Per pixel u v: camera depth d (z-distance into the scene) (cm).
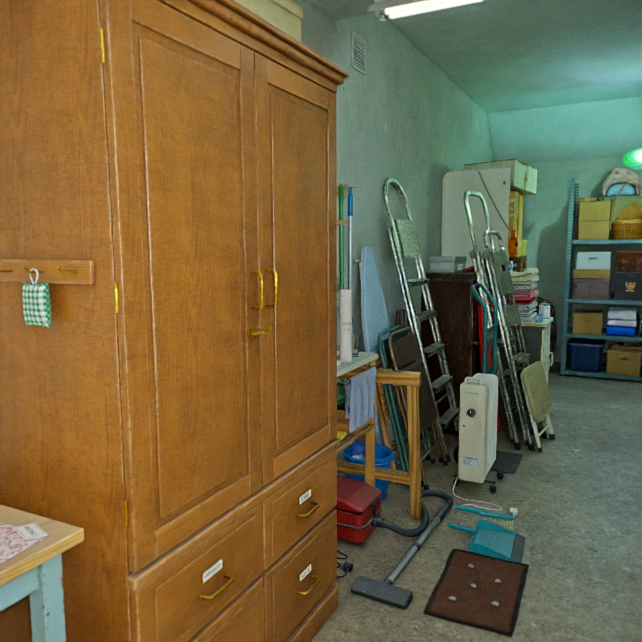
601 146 627.8
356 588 231.5
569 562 254.3
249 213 156.6
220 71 142.9
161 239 127.7
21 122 125.4
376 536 276.5
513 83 520.0
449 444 402.9
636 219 572.7
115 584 129.2
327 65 186.5
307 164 183.7
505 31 394.0
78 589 135.0
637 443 405.0
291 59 171.5
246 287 157.2
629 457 378.6
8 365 137.0
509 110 623.8
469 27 385.9
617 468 360.1
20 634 146.8
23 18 121.4
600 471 355.3
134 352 122.1
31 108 123.5
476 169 494.8
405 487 331.9
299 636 195.7
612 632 209.3
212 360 146.1
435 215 486.8
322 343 199.9
